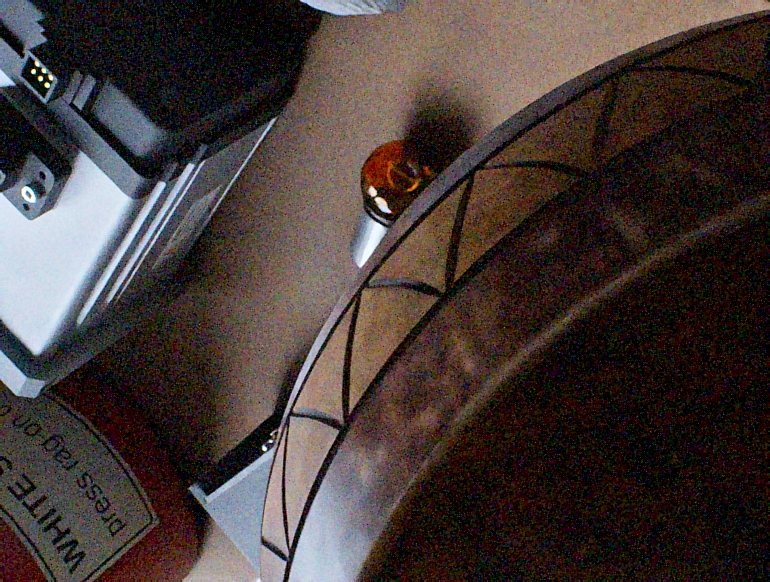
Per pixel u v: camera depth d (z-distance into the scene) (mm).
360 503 145
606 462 228
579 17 367
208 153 408
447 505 219
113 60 377
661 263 133
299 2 416
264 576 167
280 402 507
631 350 218
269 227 468
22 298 432
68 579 512
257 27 413
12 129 390
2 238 425
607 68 157
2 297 437
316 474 153
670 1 351
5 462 516
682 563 236
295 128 440
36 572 503
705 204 133
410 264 152
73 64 371
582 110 150
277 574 161
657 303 214
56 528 512
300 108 435
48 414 536
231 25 408
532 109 159
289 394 502
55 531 511
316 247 460
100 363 556
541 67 381
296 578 156
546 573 230
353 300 161
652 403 224
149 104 375
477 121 401
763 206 132
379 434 145
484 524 223
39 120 393
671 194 136
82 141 388
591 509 231
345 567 146
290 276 473
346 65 417
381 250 161
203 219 466
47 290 424
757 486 235
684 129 141
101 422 542
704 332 219
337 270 460
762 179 133
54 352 447
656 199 136
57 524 513
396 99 413
